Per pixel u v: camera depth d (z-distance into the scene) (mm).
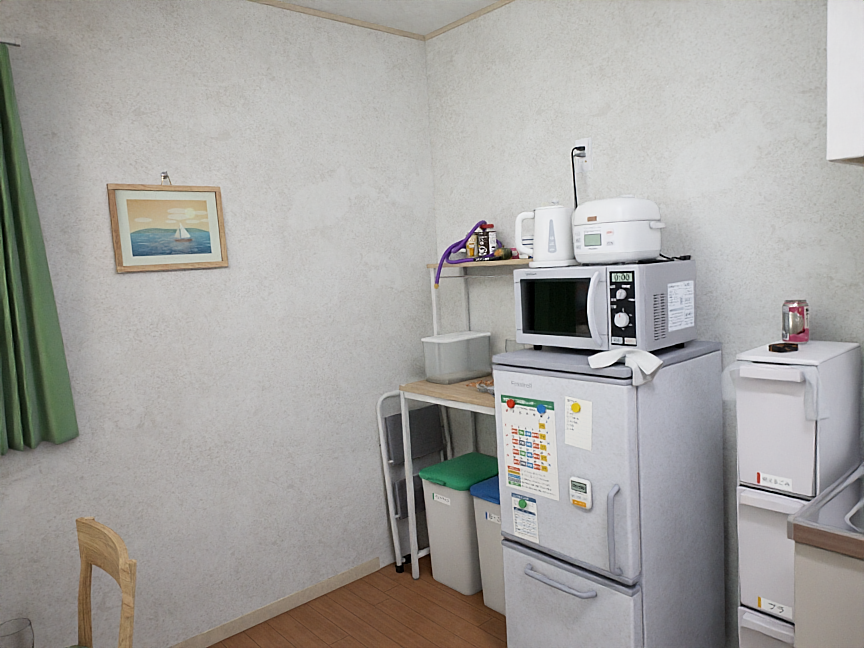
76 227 2044
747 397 1672
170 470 2270
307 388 2621
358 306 2770
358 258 2760
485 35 2675
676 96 2092
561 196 2479
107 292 2111
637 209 1816
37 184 1969
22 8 1926
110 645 2161
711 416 1998
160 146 2203
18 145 1828
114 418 2141
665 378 1803
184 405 2293
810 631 1336
